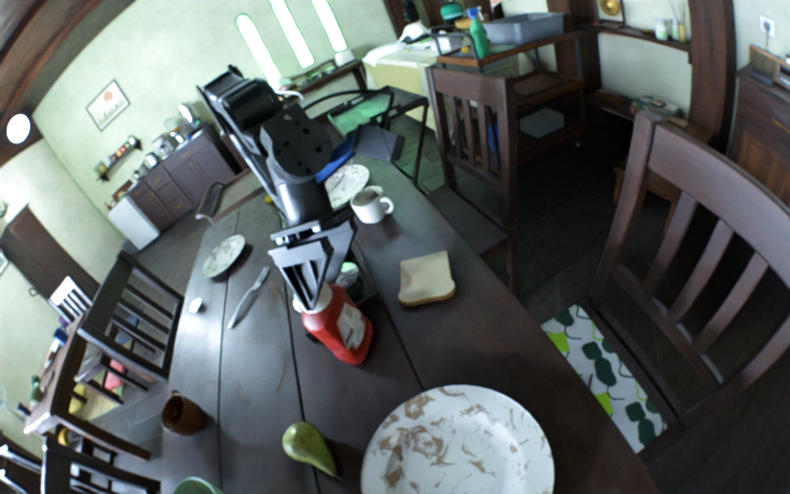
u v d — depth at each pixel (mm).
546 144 1659
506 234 939
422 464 329
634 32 1018
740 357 600
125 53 2649
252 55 3430
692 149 278
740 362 589
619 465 238
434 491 300
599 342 593
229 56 3322
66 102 2540
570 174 1650
